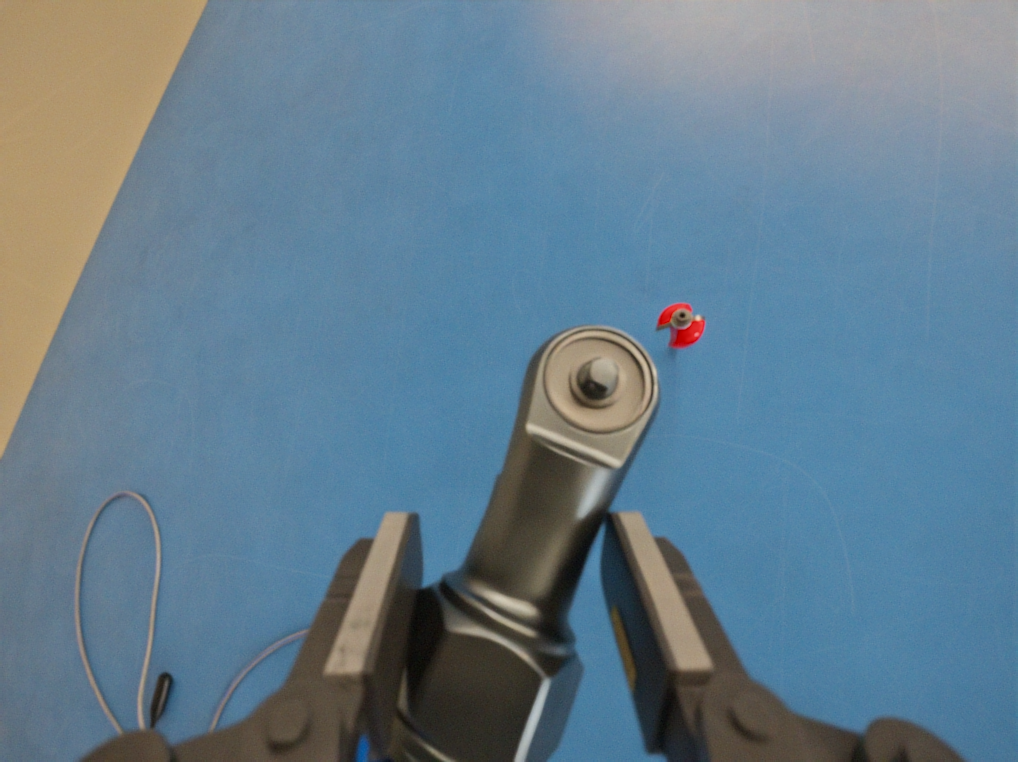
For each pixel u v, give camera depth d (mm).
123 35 438
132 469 394
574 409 96
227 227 404
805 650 204
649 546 81
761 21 262
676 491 235
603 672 233
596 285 270
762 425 226
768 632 210
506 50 325
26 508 444
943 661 186
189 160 444
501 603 80
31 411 471
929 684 186
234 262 392
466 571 88
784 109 249
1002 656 180
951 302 207
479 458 278
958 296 206
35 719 387
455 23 348
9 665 413
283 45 422
